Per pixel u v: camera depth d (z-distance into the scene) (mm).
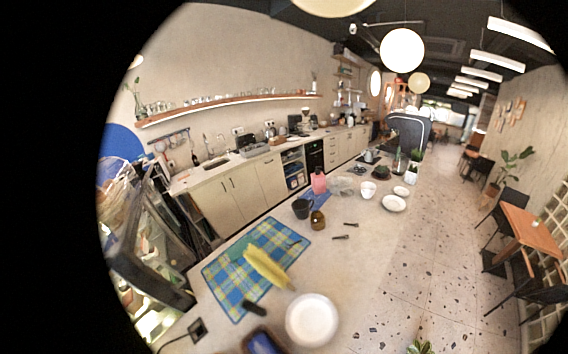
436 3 750
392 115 1281
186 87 897
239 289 399
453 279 1212
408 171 1057
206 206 1124
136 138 617
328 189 976
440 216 2064
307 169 2366
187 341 194
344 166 1305
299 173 2314
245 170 1422
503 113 2187
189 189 923
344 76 2992
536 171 1147
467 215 2083
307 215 729
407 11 1047
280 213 760
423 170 3524
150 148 789
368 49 3163
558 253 528
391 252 589
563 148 662
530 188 1234
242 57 1254
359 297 431
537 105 1071
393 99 5282
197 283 370
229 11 750
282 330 320
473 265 1315
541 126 1037
